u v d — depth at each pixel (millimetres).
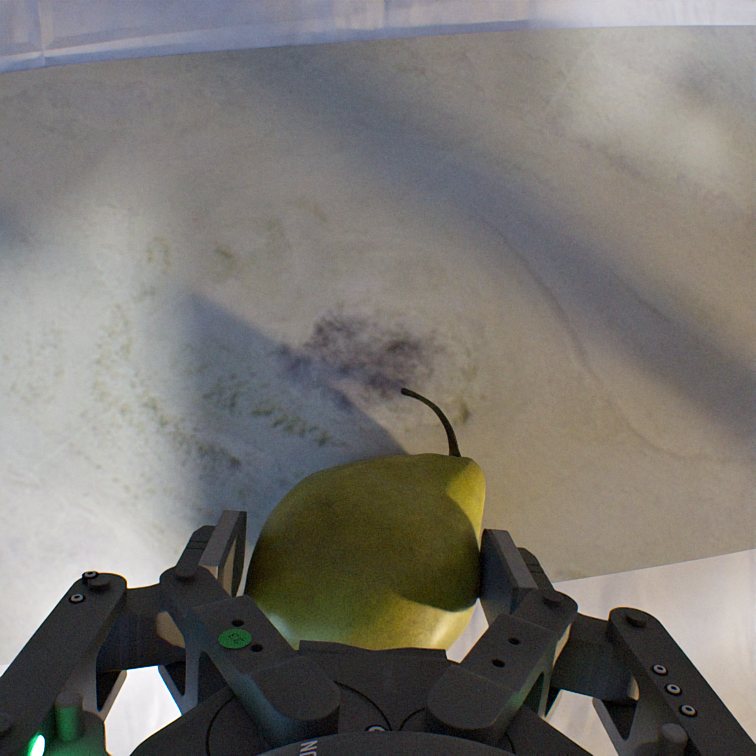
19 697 113
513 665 127
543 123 258
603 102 261
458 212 252
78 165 241
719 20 270
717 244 261
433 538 190
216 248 243
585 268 255
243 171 246
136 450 235
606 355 254
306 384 242
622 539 249
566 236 255
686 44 266
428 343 248
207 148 245
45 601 229
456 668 121
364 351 245
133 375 237
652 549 250
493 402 248
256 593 187
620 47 263
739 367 258
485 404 248
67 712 113
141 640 152
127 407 236
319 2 255
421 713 121
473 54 257
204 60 247
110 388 236
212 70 247
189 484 236
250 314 242
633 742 138
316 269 246
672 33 266
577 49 261
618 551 249
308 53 251
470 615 197
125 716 230
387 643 178
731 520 254
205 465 237
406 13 257
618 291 256
